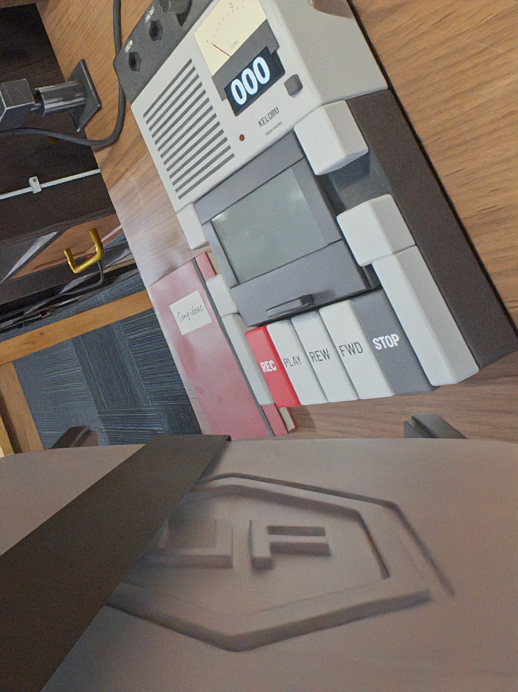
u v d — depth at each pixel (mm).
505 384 322
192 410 2128
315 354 359
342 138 303
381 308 309
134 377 2452
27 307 1654
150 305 1722
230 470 94
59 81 723
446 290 298
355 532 73
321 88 307
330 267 328
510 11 271
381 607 57
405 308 296
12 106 545
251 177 360
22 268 954
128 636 55
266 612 56
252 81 335
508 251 301
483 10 279
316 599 58
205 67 367
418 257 298
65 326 1628
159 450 102
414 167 312
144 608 59
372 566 65
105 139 587
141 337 2297
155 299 583
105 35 546
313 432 461
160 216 553
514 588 58
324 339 349
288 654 50
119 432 2753
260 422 496
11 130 596
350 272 318
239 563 68
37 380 3606
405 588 59
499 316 303
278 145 335
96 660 52
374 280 314
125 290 2298
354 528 74
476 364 292
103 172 621
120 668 51
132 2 498
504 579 60
